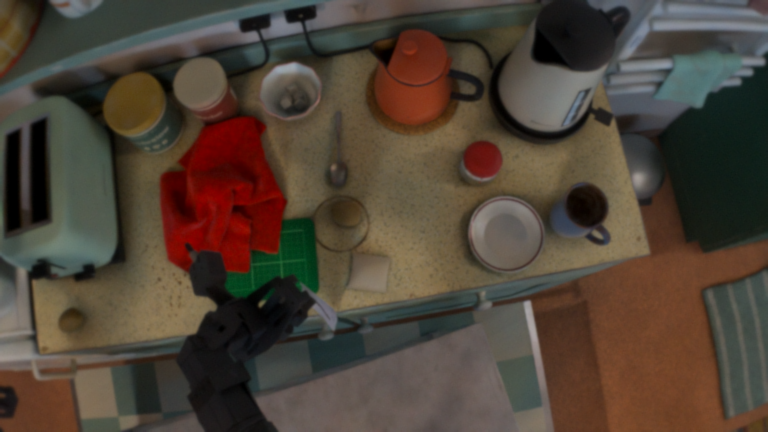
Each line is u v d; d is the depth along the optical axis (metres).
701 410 1.696
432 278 0.889
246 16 0.526
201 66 0.831
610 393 1.714
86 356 1.088
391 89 0.847
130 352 1.153
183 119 0.931
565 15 0.721
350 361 1.618
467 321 1.757
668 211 1.821
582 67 0.712
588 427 1.695
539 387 1.718
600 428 1.694
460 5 0.907
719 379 1.711
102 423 1.693
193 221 0.863
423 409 0.902
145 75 0.823
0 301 0.825
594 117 0.896
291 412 0.902
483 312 1.762
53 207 0.714
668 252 1.796
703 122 1.543
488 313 1.761
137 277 0.890
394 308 1.036
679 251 1.796
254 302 0.650
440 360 0.917
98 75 0.877
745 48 1.180
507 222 0.900
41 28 0.514
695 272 1.783
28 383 1.715
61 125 0.738
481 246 0.890
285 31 0.896
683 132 1.677
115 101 0.816
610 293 1.772
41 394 1.709
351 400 0.905
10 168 0.741
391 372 0.913
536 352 1.738
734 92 1.340
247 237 0.877
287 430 0.896
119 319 0.878
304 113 0.884
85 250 0.775
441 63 0.807
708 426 1.685
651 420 1.695
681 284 1.776
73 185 0.741
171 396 1.714
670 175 1.834
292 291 0.622
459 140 0.930
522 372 1.727
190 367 0.545
